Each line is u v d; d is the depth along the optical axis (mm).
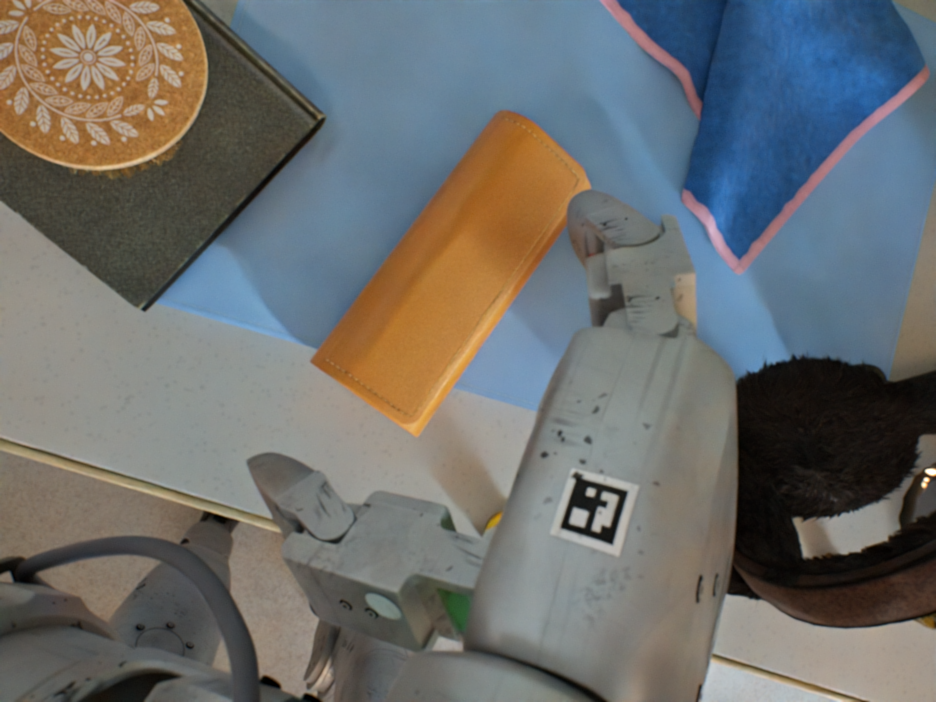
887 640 437
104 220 305
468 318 327
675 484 120
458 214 324
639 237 187
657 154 393
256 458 195
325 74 345
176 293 326
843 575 258
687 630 120
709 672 1424
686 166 398
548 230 339
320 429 347
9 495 1098
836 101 420
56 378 316
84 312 320
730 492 151
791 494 366
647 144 392
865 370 337
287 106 323
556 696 101
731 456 148
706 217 388
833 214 424
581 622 112
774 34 397
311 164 343
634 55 390
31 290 314
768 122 404
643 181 391
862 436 337
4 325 311
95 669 131
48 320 316
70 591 1119
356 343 312
